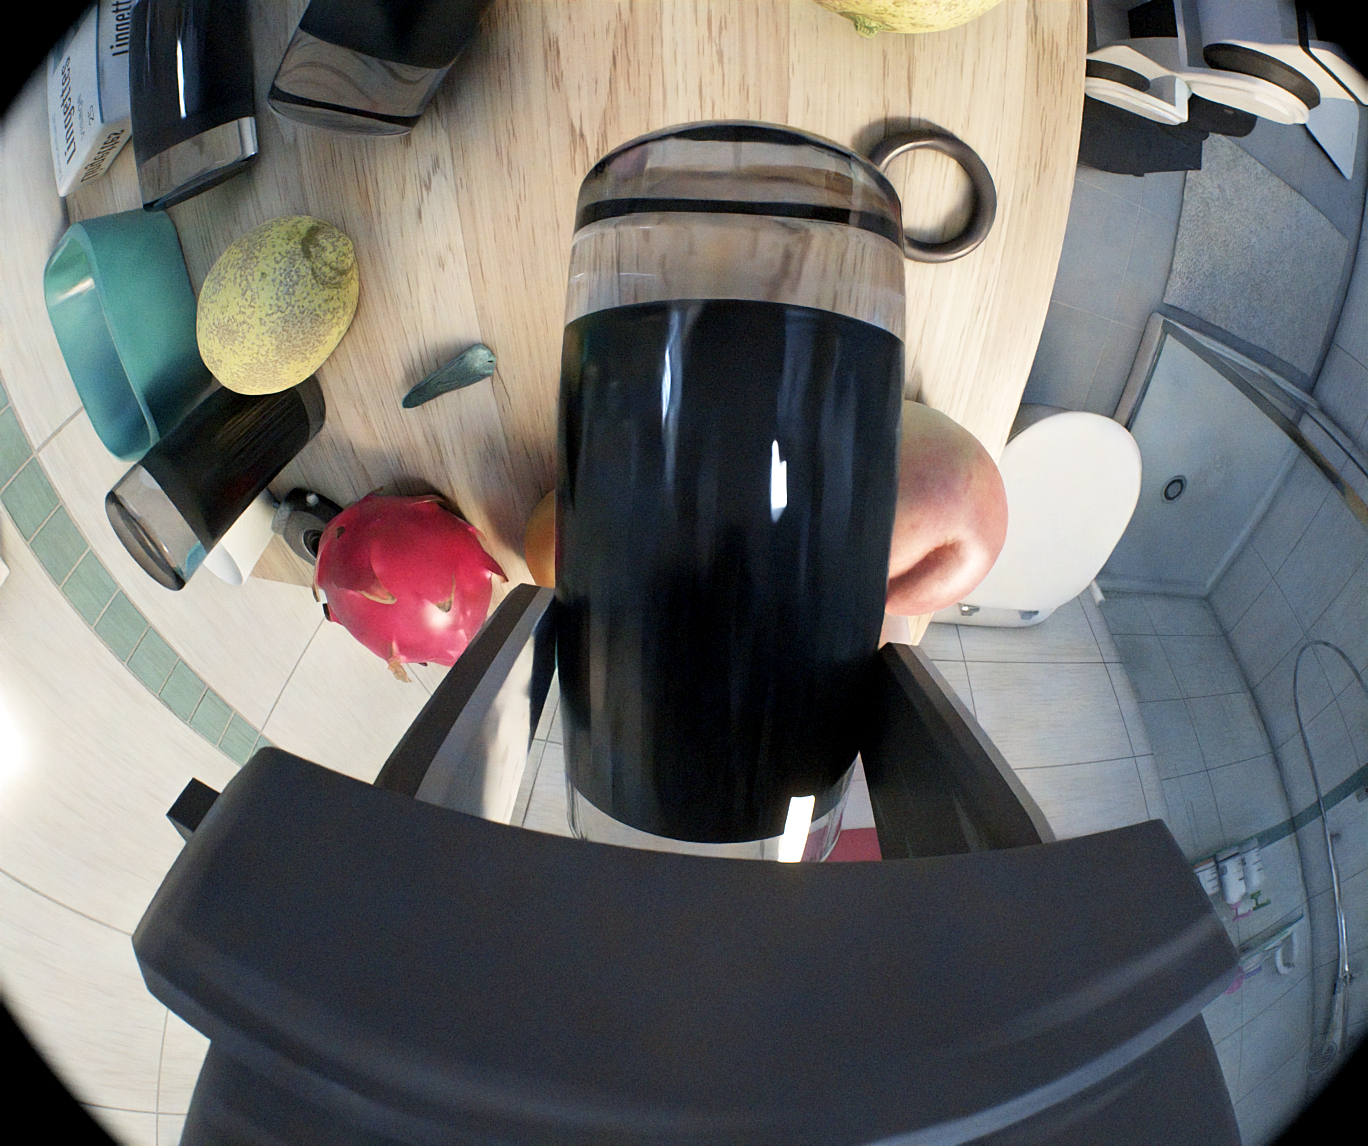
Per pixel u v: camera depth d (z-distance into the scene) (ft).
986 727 2.773
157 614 0.932
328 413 0.758
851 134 0.411
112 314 0.357
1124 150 1.495
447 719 0.172
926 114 0.373
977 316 0.539
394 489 0.877
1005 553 2.624
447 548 0.767
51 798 0.409
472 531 0.857
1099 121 1.434
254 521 0.866
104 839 0.560
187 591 1.061
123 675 0.777
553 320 0.623
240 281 0.372
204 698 1.110
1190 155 1.291
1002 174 0.401
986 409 0.629
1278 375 2.275
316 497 0.855
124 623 0.797
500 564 0.991
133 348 0.428
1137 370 2.836
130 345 0.419
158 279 0.441
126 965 0.424
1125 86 0.972
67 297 0.335
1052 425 2.044
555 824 2.448
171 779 0.903
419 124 0.415
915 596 0.554
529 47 0.352
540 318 0.622
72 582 0.605
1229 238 1.790
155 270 0.426
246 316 0.398
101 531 0.708
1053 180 0.384
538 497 0.853
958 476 0.492
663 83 0.391
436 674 2.708
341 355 0.671
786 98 0.391
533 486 0.836
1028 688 2.942
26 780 0.335
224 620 1.228
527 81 0.386
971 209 0.443
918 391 0.631
